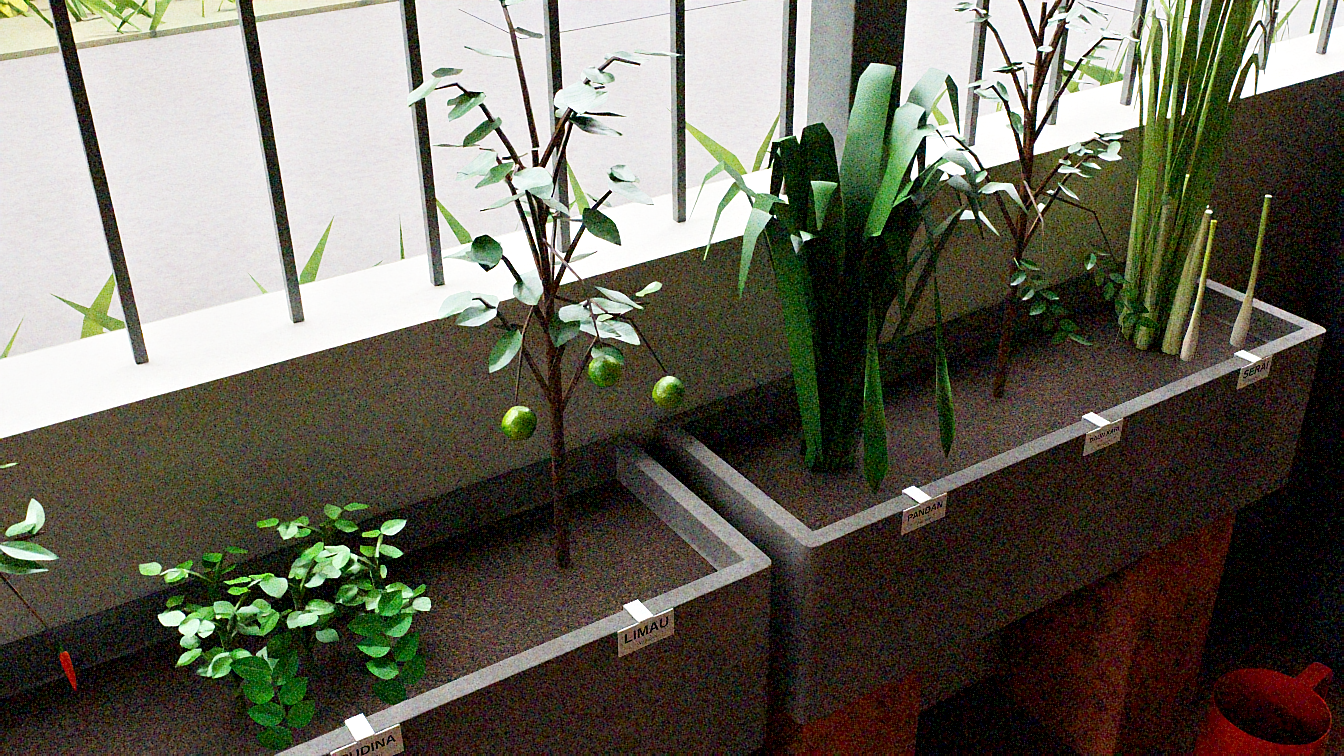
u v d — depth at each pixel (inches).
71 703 46.46
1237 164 76.59
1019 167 66.37
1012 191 49.65
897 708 62.06
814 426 57.25
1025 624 79.55
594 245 57.40
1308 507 85.19
